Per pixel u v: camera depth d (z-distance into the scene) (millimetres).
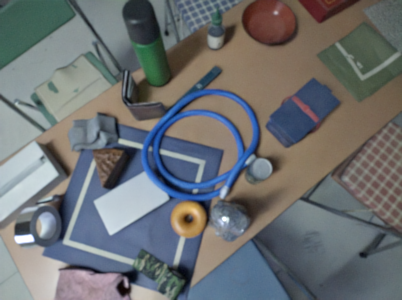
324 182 1380
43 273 641
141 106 653
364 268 1269
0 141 1473
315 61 777
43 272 641
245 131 725
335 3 755
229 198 680
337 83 758
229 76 769
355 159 926
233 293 846
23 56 1614
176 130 730
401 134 946
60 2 825
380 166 918
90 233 662
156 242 654
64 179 694
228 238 592
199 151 712
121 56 1599
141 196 643
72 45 1627
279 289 846
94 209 677
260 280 854
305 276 1266
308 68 772
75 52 1613
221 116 720
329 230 1318
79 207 679
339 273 1266
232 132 712
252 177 609
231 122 733
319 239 1308
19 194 642
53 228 644
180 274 618
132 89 669
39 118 1504
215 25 698
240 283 853
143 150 667
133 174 699
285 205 672
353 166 919
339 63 768
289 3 833
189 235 621
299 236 1314
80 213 675
